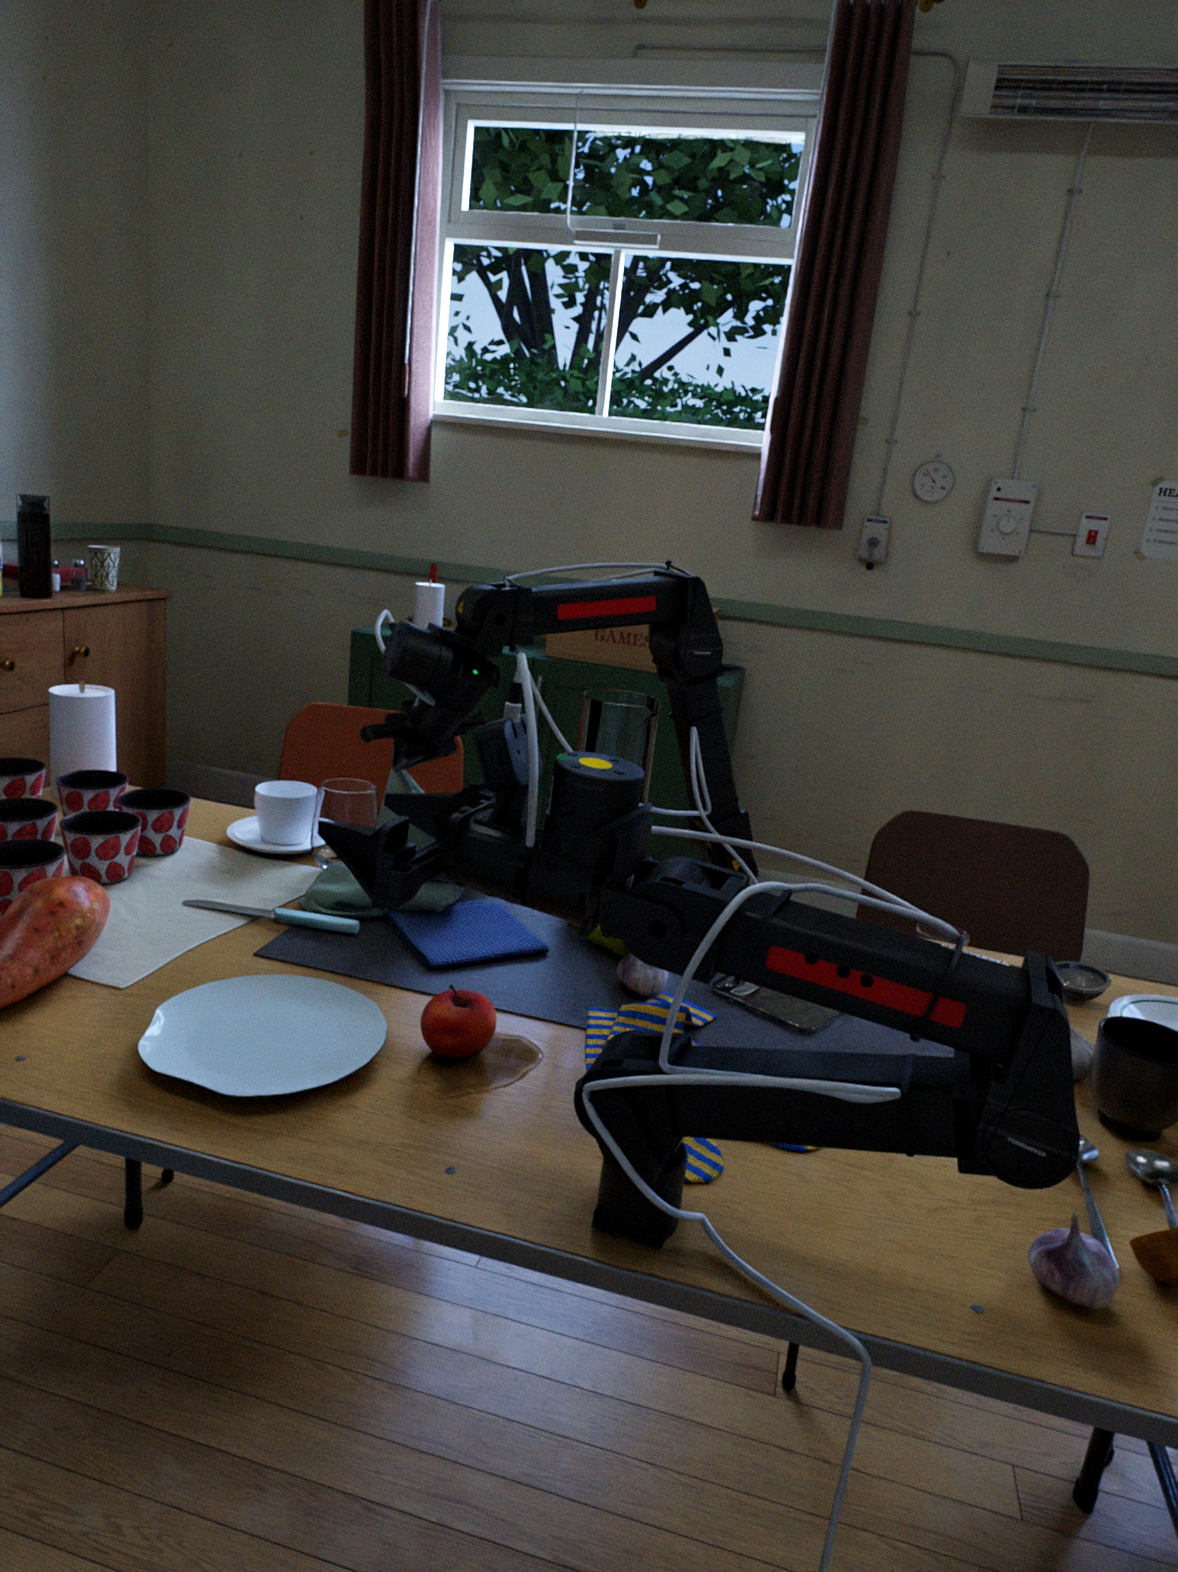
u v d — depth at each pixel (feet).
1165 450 9.364
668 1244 2.418
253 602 11.935
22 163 9.477
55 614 8.651
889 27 8.614
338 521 11.452
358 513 11.374
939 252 9.435
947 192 9.310
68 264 10.203
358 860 2.365
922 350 9.654
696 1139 2.804
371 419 10.640
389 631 10.328
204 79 10.684
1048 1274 2.361
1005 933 5.844
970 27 8.981
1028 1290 2.403
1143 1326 2.331
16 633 8.273
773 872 11.141
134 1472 4.205
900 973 2.052
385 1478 4.301
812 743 10.751
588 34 9.720
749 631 10.641
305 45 10.363
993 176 9.196
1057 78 8.463
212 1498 4.136
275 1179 2.500
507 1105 2.893
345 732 6.908
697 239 10.007
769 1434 4.718
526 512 10.917
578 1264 2.344
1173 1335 2.314
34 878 3.579
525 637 3.655
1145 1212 2.743
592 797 2.199
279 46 10.426
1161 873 10.214
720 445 10.146
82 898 3.315
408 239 10.241
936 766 10.500
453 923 3.968
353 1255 5.511
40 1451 4.247
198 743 12.553
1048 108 8.760
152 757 10.247
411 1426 4.552
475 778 10.225
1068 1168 1.963
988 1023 2.012
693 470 10.405
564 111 10.066
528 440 10.737
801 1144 2.211
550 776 10.027
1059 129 8.996
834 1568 4.142
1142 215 8.995
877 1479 4.555
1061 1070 1.929
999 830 5.847
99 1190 5.775
